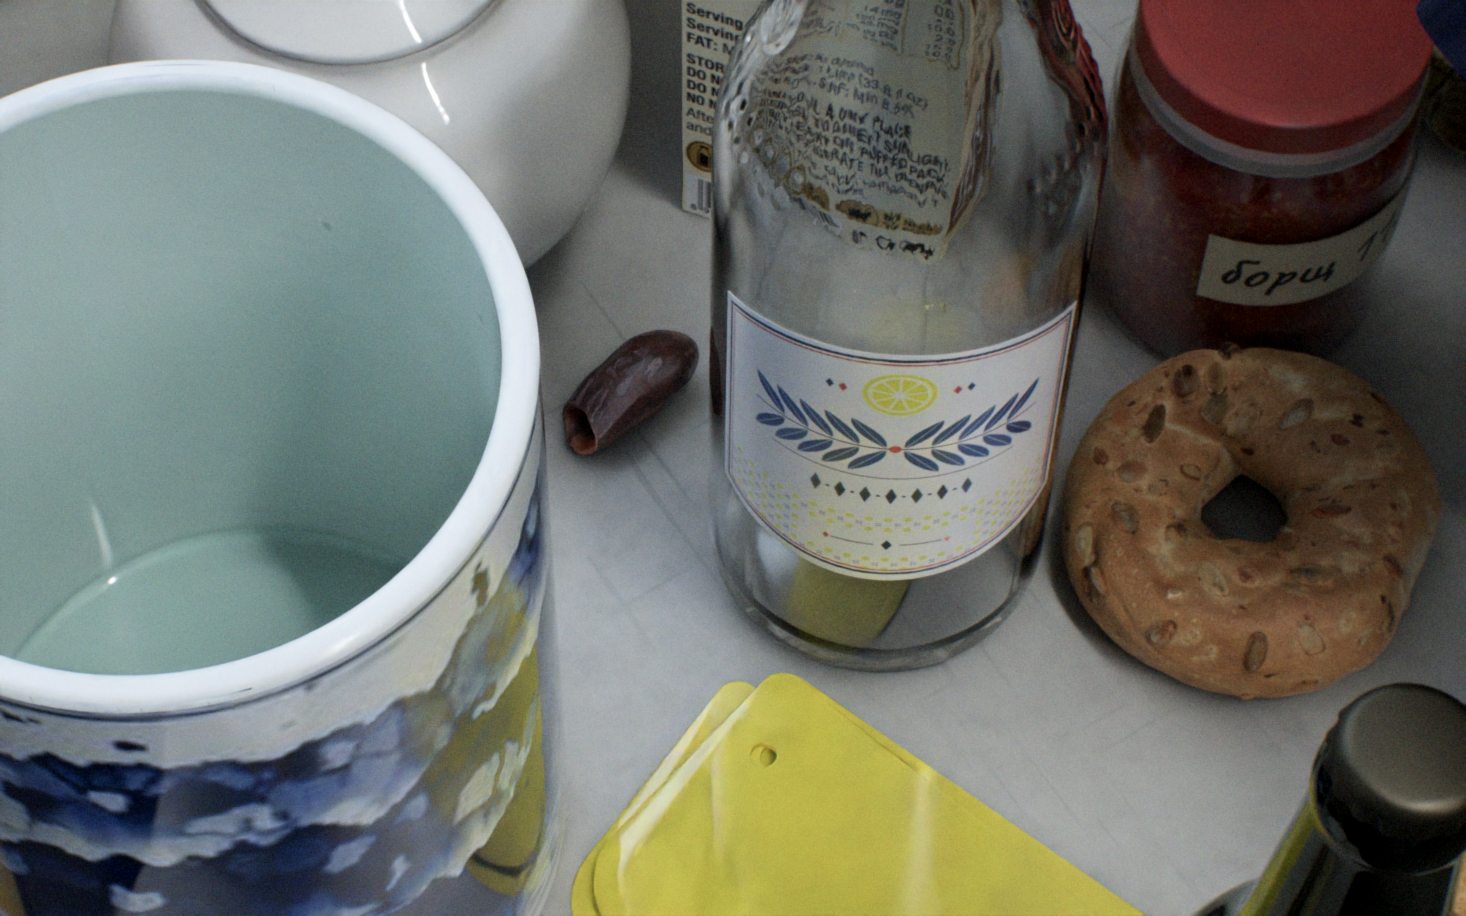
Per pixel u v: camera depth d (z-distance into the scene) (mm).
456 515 615
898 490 722
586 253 865
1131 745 787
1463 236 858
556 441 836
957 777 784
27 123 668
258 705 603
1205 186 781
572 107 794
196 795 626
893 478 718
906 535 738
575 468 831
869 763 780
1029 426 721
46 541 777
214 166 690
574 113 795
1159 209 799
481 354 681
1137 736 788
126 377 748
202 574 805
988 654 801
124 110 674
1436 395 834
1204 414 802
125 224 704
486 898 723
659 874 768
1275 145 762
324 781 635
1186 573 780
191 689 598
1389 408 809
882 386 690
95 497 778
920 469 716
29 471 753
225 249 714
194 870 652
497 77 777
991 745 788
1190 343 830
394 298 706
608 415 825
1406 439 799
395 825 664
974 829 771
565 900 772
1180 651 779
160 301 728
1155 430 801
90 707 598
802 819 774
